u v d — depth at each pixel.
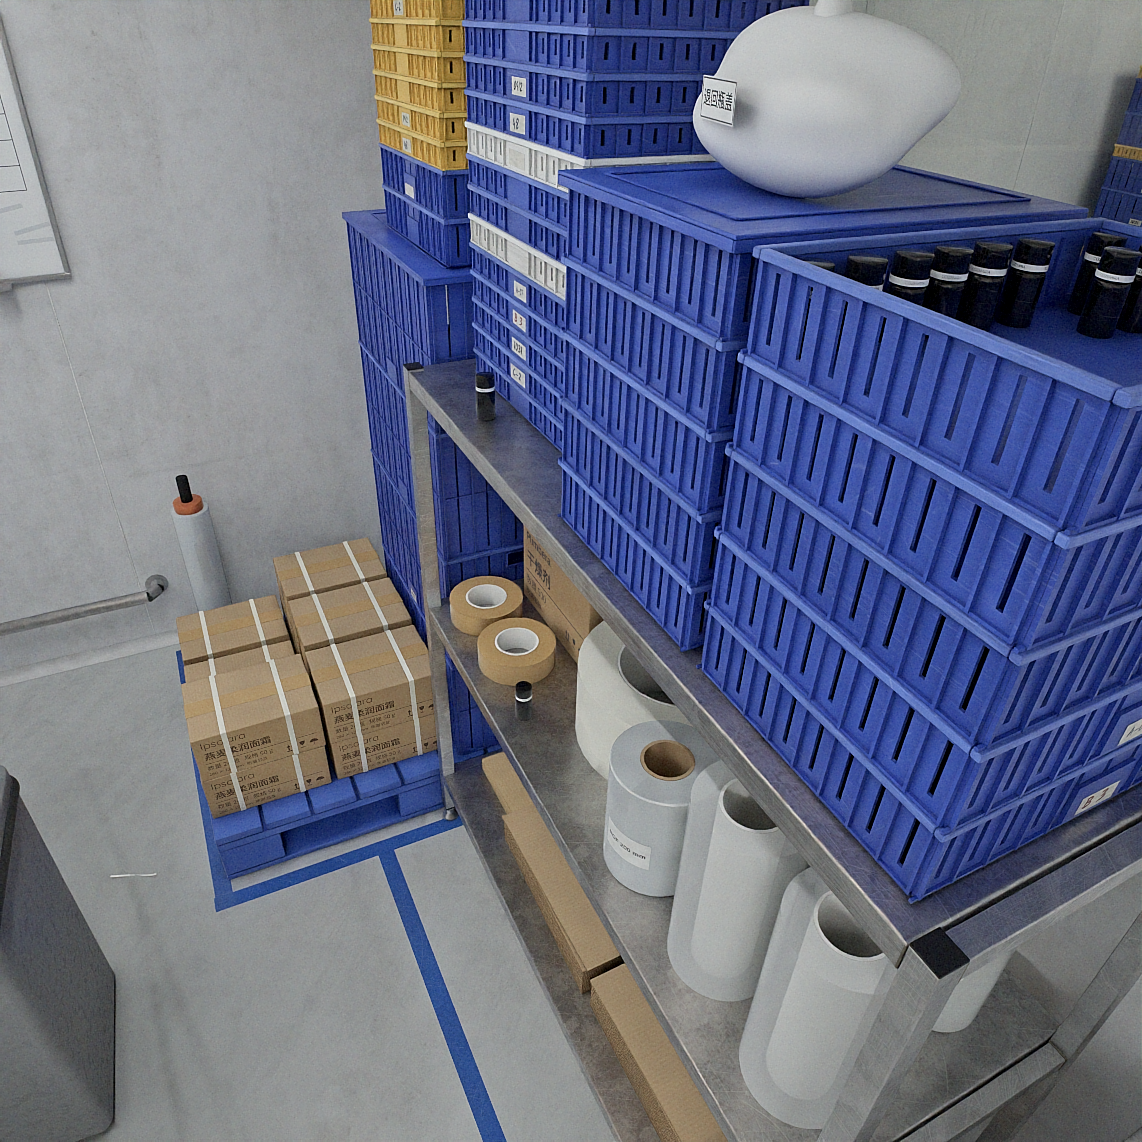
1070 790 0.651
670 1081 1.375
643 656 0.876
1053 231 0.728
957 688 0.534
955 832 0.571
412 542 2.054
